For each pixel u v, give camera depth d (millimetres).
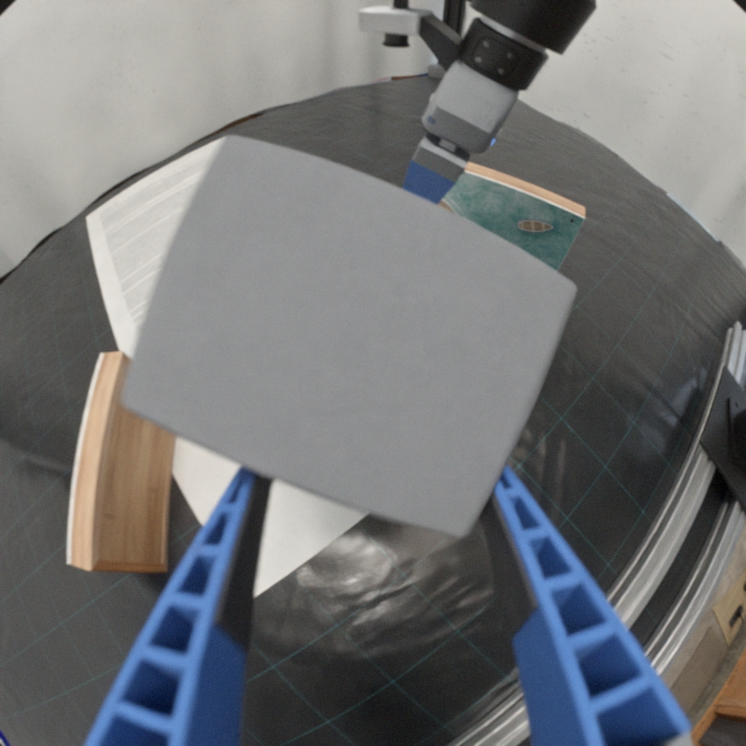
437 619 229
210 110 521
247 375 69
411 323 71
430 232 68
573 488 273
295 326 69
